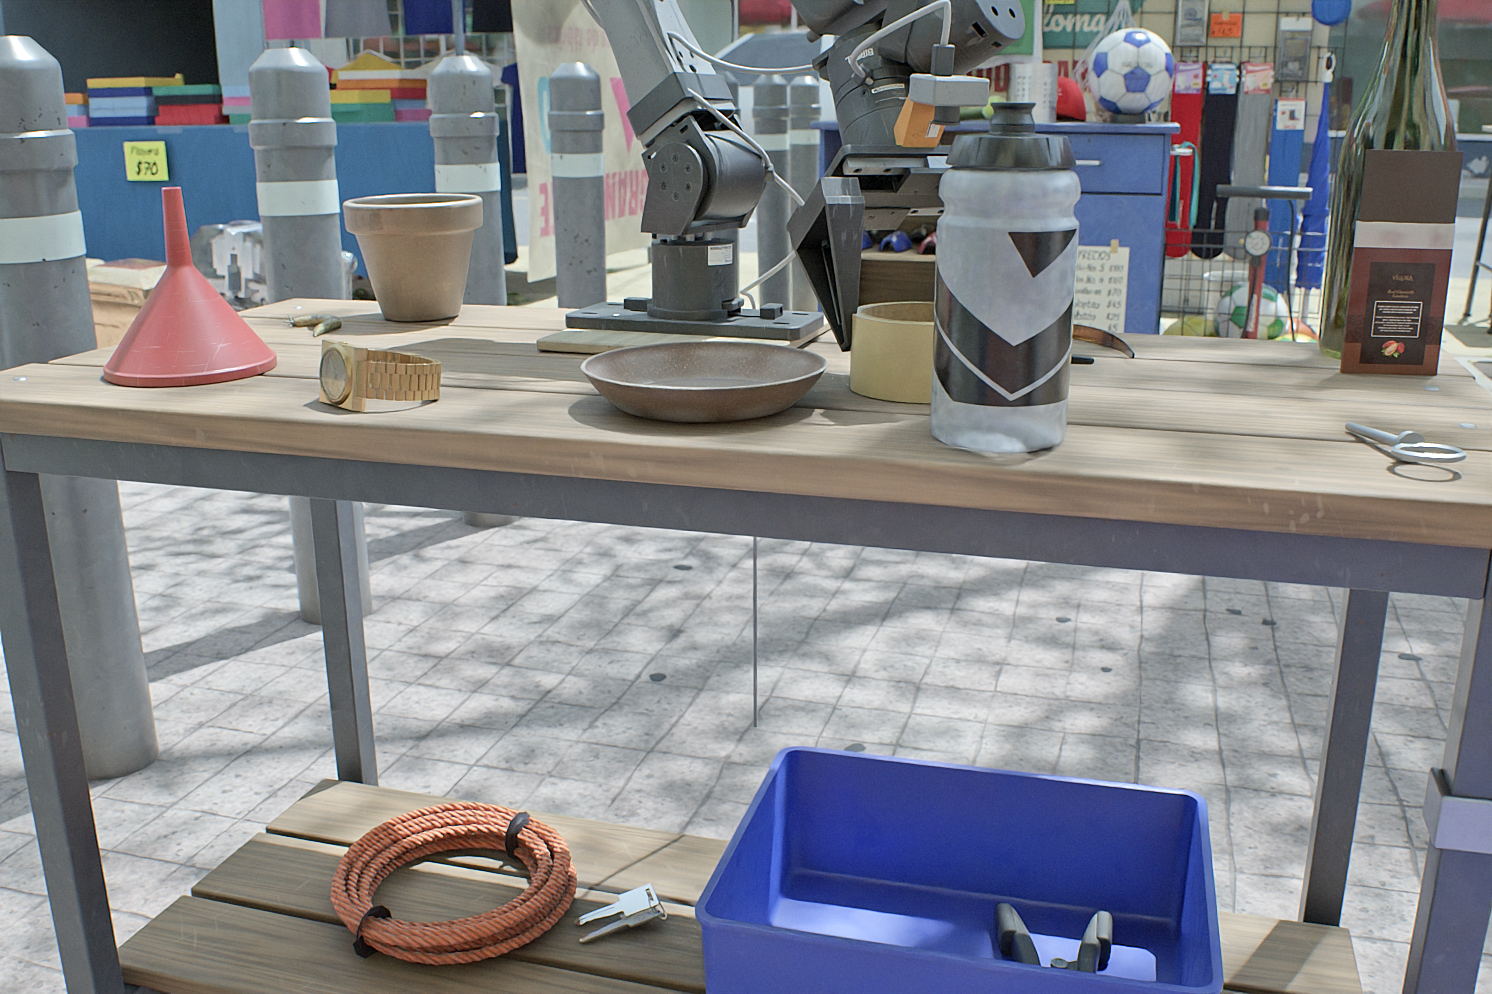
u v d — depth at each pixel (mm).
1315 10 3853
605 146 6376
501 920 1049
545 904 1095
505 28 6768
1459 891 687
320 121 2055
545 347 990
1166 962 1045
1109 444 725
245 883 1159
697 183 962
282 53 2027
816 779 1148
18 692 934
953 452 710
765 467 717
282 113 2028
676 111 967
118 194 5570
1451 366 938
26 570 907
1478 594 645
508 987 1024
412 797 1307
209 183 5436
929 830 1132
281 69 2013
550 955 1064
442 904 1132
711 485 729
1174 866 1083
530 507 778
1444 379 895
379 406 820
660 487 751
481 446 761
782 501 734
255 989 1018
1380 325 902
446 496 792
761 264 4753
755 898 1057
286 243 2078
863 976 890
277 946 1072
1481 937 690
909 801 1131
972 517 706
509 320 1132
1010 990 864
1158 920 1096
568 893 1116
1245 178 4047
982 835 1121
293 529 2218
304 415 797
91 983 996
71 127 5580
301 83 2028
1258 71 3955
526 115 5494
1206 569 679
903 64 867
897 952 873
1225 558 675
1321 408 808
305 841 1227
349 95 5211
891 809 1137
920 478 695
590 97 3029
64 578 1635
